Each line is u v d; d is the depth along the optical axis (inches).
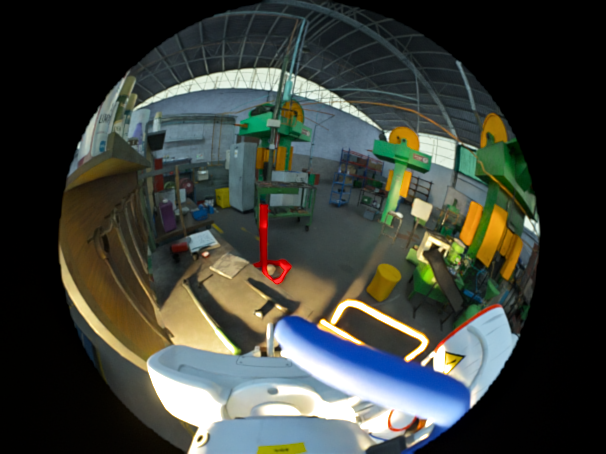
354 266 94.67
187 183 116.61
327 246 113.70
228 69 198.33
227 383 2.37
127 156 3.64
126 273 8.12
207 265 30.96
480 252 40.04
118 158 2.34
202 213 49.83
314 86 329.19
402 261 106.01
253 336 19.05
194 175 136.64
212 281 27.16
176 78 118.72
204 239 40.04
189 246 35.73
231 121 136.24
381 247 123.34
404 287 78.48
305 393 2.17
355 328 54.55
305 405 2.03
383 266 70.09
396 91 208.68
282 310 24.09
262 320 21.91
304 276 81.79
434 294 57.47
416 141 117.76
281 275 80.28
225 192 154.85
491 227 31.25
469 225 55.49
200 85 199.66
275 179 147.28
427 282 59.20
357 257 104.70
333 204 233.00
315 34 80.90
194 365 2.61
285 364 3.80
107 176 4.48
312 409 2.00
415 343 43.57
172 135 91.26
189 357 2.93
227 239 104.97
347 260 100.03
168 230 38.89
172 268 27.20
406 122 342.15
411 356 15.35
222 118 122.72
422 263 63.23
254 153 129.00
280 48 142.13
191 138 107.39
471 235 53.98
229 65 177.94
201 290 24.45
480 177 39.92
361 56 127.05
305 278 80.46
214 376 2.52
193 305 21.02
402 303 66.74
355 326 55.47
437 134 277.95
